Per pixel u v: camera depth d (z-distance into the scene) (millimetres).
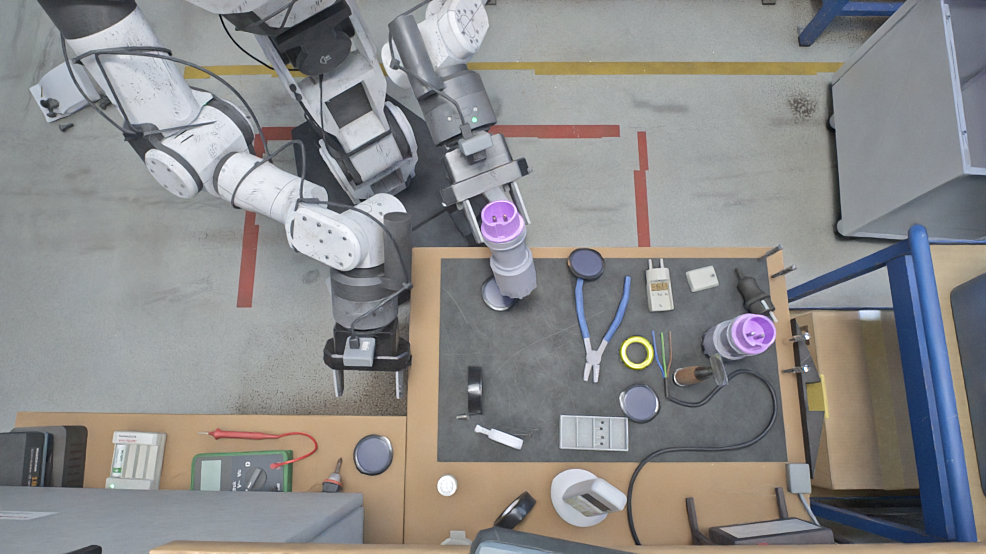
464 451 948
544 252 1025
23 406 1848
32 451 856
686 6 2139
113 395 1851
